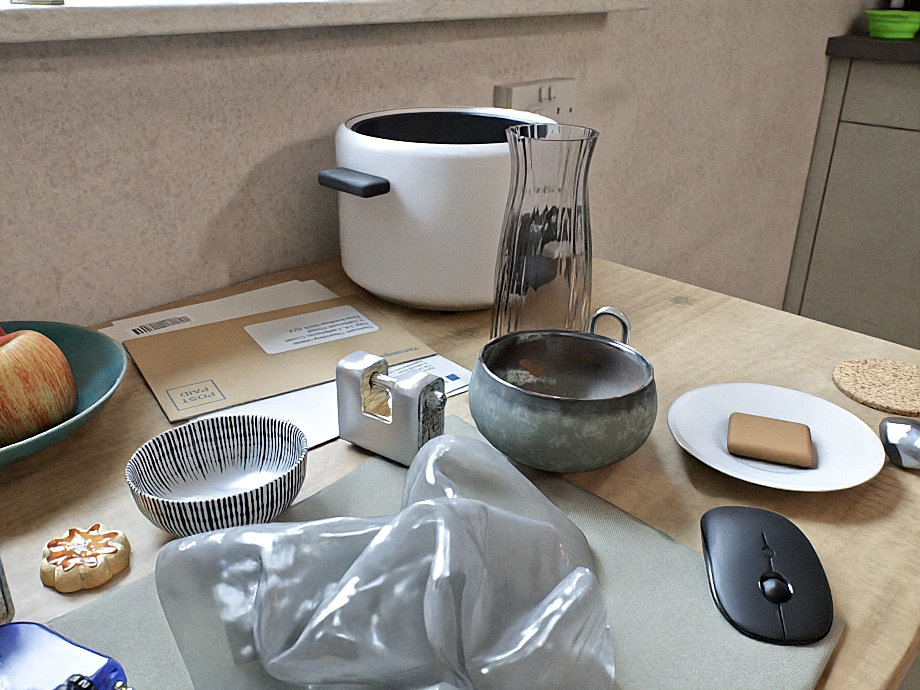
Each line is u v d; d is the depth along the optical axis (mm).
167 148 807
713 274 1806
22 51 689
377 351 717
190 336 740
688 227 1654
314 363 694
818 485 518
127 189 790
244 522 458
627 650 413
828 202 2010
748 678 396
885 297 1982
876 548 491
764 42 1649
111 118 759
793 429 581
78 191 757
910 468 571
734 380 688
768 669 400
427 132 904
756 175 1812
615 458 517
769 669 400
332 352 714
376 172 739
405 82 1002
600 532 496
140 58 761
